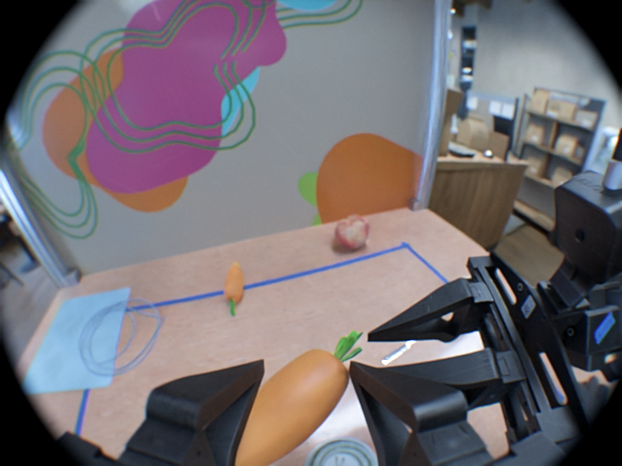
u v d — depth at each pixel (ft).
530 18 4.647
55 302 1.200
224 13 1.067
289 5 1.184
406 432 0.238
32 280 3.908
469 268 0.557
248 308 1.480
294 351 1.225
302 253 1.996
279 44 1.351
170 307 1.411
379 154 2.220
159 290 1.534
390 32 1.543
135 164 1.376
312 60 1.510
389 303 1.531
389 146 2.214
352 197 2.367
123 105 1.115
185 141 1.480
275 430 0.280
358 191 2.357
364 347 1.247
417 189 2.677
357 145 2.078
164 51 1.054
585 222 0.211
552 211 6.680
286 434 0.281
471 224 4.354
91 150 1.139
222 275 1.735
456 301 0.425
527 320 0.340
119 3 0.722
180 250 1.905
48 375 0.716
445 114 2.841
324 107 1.771
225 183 1.791
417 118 2.155
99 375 0.844
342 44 1.502
